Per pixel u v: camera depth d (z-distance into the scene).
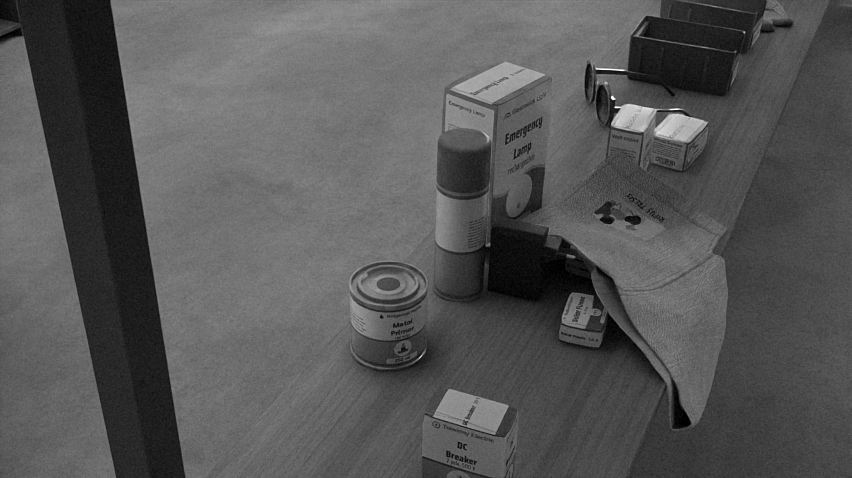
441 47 2.251
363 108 1.971
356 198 1.673
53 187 1.682
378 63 2.165
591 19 2.425
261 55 2.190
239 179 1.719
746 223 1.631
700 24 1.620
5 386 1.257
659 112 1.508
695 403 1.017
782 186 1.738
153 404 0.698
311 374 0.980
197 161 1.771
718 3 1.788
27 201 1.642
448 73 2.127
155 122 1.899
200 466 1.148
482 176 1.011
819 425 1.228
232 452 0.888
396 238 1.570
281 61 2.163
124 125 0.596
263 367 1.299
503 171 1.125
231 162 1.770
